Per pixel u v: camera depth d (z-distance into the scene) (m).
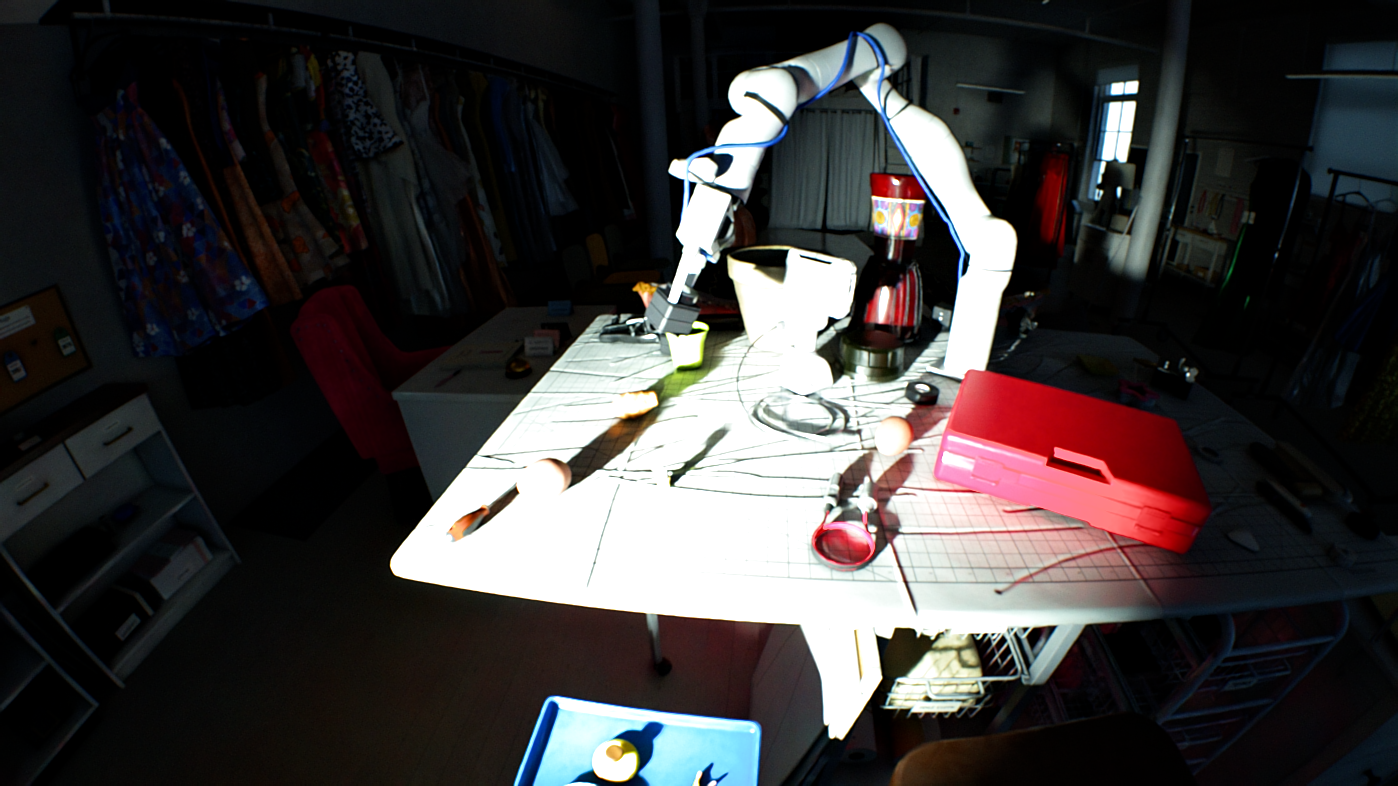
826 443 0.814
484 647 1.546
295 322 1.561
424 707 1.342
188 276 1.424
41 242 1.134
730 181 0.653
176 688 1.284
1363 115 2.497
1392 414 1.446
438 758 1.202
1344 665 0.463
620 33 8.152
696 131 7.297
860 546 0.605
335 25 2.122
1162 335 3.642
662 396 0.989
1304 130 3.269
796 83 0.622
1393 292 1.338
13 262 1.042
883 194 1.033
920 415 0.877
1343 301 1.626
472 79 3.288
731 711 1.332
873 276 1.129
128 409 1.339
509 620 1.646
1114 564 0.525
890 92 0.801
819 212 8.547
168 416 1.777
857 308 1.196
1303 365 1.869
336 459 2.593
